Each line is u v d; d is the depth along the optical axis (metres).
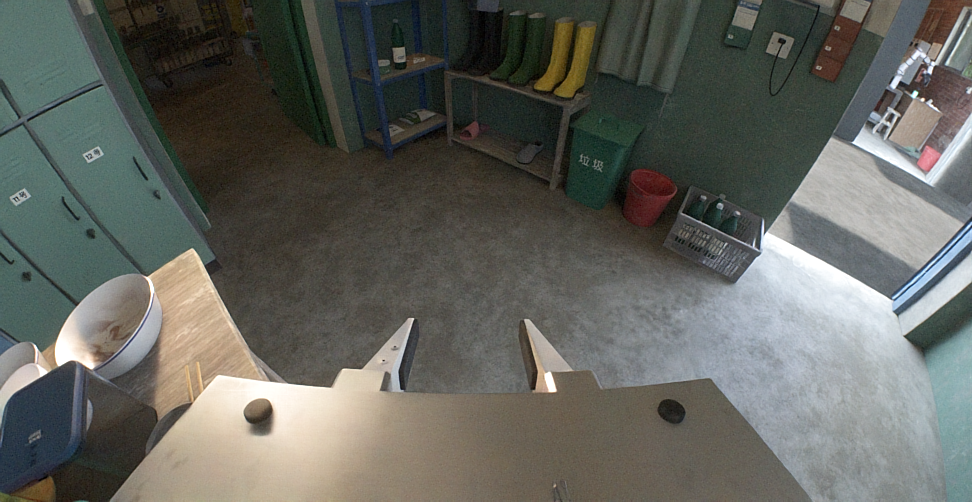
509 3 1.639
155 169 0.942
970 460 0.543
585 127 1.496
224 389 0.061
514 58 1.711
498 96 2.064
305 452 0.051
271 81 2.826
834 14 0.805
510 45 1.656
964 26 2.398
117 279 0.315
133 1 2.749
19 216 0.579
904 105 3.224
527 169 1.871
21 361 0.230
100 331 0.297
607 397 0.068
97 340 0.289
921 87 3.390
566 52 1.541
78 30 0.557
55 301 0.738
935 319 0.949
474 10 1.668
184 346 0.321
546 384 0.087
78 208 0.739
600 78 1.581
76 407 0.159
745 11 0.990
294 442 0.052
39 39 0.474
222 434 0.051
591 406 0.066
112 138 0.763
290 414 0.058
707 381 0.072
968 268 0.812
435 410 0.064
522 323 0.130
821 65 0.915
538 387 0.101
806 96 1.023
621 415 0.063
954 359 0.815
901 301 1.168
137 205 0.912
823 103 0.989
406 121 2.169
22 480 0.109
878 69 2.423
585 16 1.441
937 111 2.799
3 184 0.514
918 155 3.114
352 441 0.055
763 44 1.035
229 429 0.052
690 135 1.445
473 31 1.753
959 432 0.644
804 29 0.904
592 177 1.613
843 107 0.942
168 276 0.396
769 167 1.268
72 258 0.762
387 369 0.092
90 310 0.290
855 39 0.783
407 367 0.106
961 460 0.579
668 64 1.242
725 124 1.309
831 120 0.997
